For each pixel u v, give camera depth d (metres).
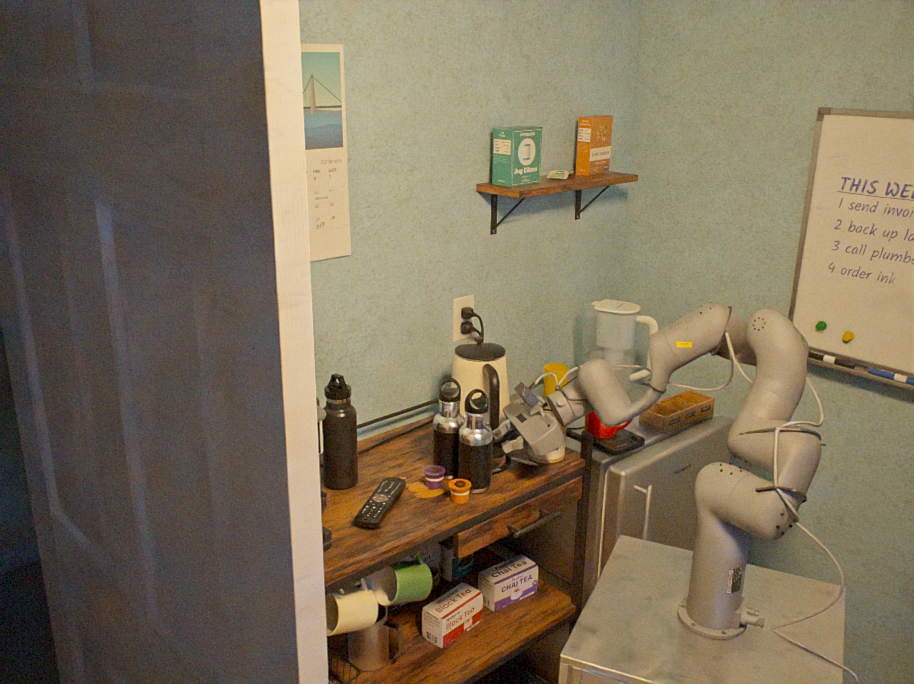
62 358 1.244
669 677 1.469
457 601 1.951
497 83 2.087
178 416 0.966
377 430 2.104
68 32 0.960
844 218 2.072
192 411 0.933
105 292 1.047
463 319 2.203
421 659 1.880
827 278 2.134
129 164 0.911
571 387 1.817
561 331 2.495
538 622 2.007
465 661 1.876
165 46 0.804
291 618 0.849
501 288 2.278
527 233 2.293
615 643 1.551
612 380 1.736
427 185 2.018
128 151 0.906
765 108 2.175
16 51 1.125
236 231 0.766
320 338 1.919
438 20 1.920
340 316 1.941
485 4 2.000
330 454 1.764
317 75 1.746
